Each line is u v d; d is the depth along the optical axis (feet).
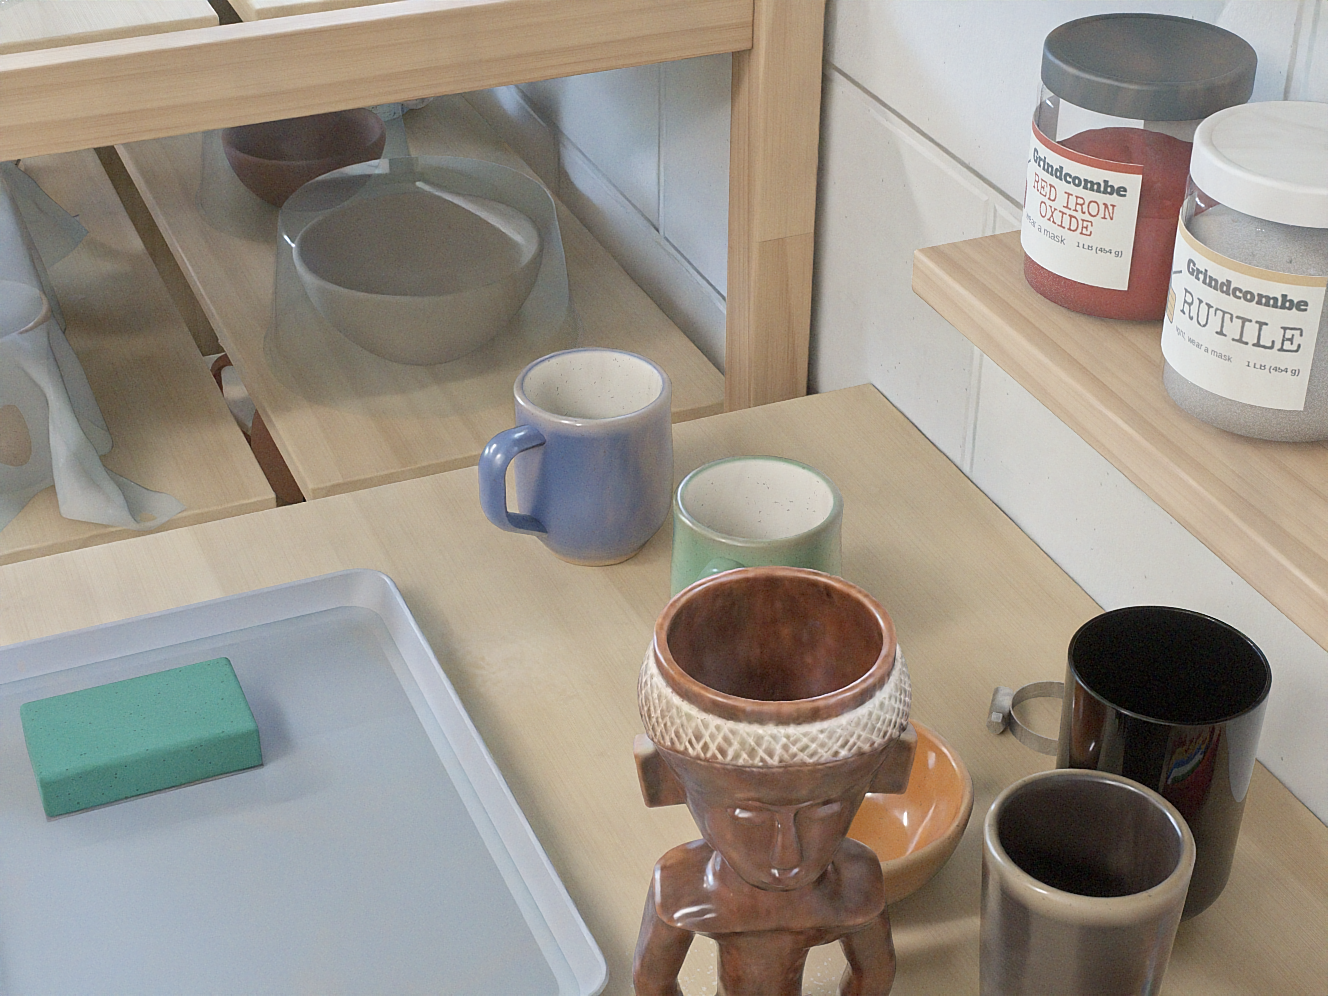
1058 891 2.293
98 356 4.419
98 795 2.887
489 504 3.275
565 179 5.326
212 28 3.420
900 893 2.664
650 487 3.337
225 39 3.381
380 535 3.500
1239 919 2.753
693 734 2.100
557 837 2.882
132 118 3.381
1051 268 2.641
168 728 2.929
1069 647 2.635
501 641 3.256
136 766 2.888
